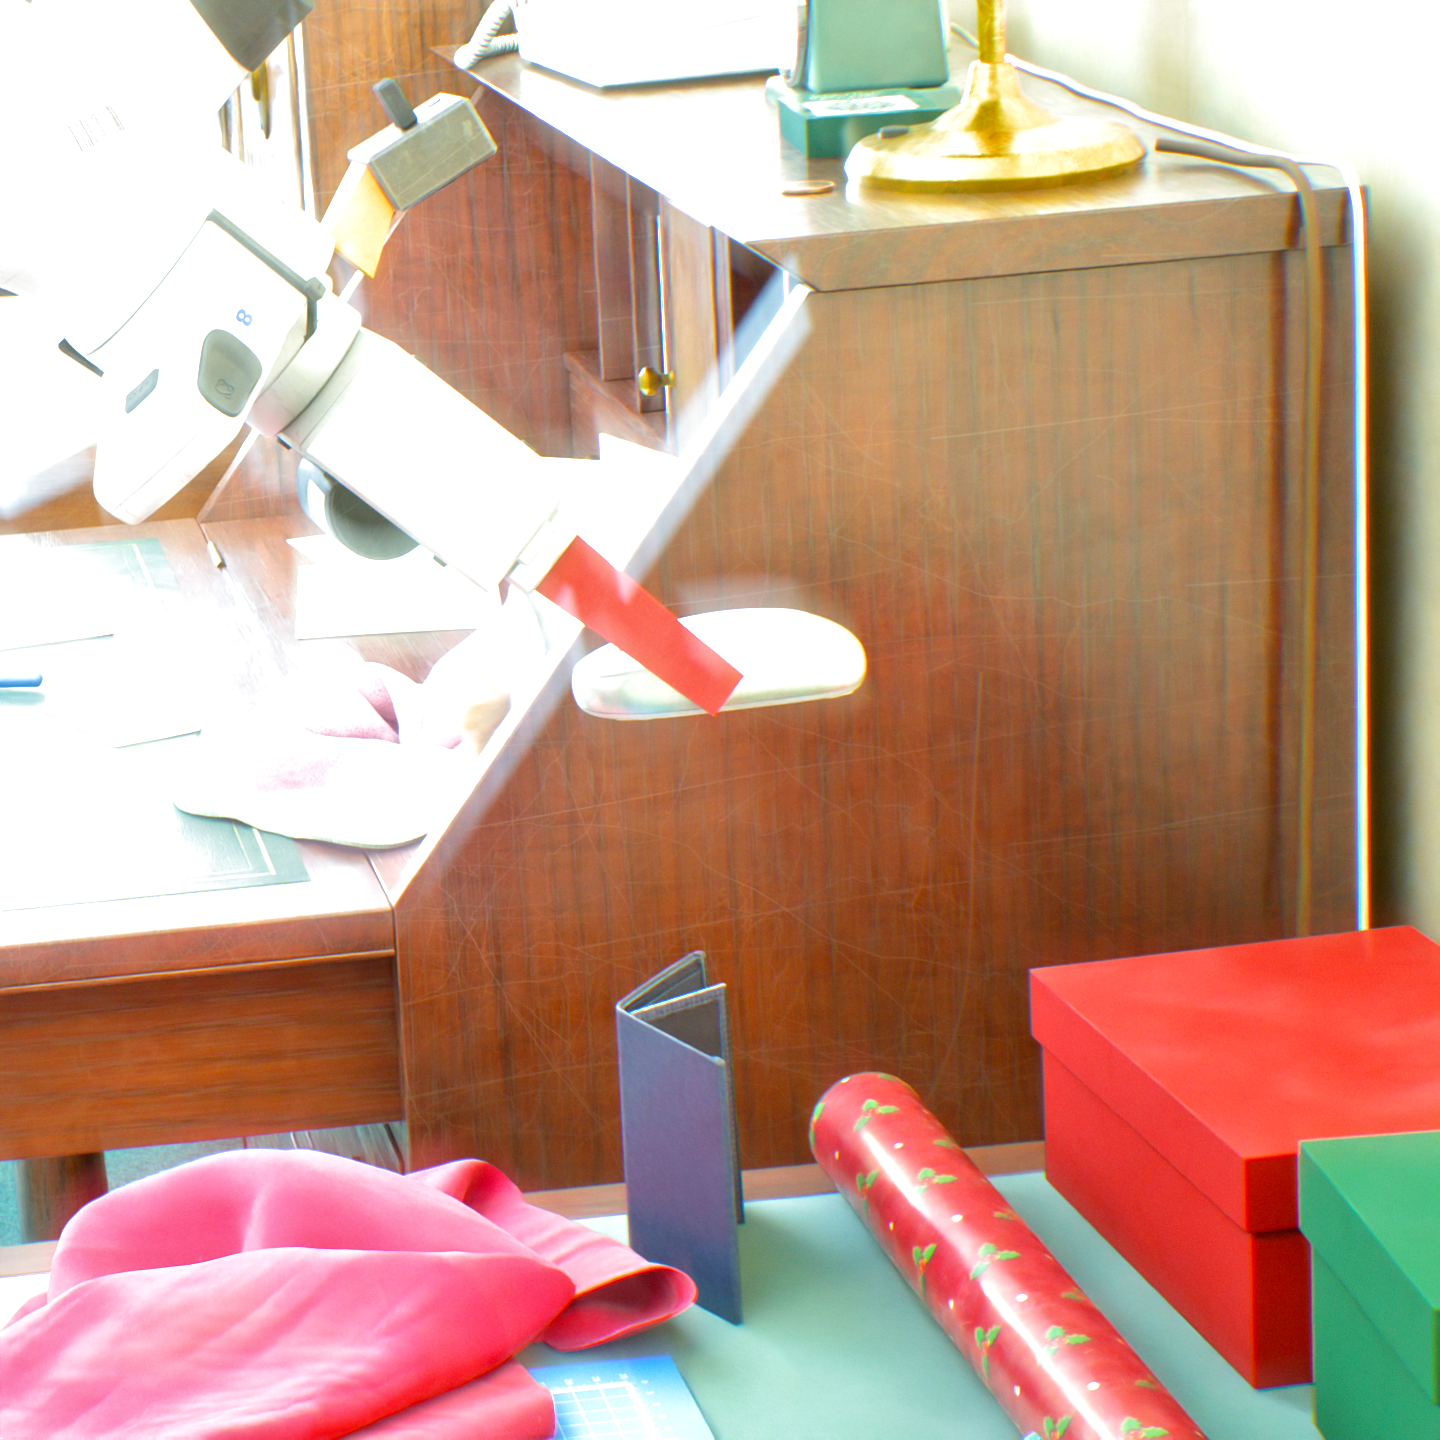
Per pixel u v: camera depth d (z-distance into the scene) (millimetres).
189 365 1452
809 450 1841
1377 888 1970
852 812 1878
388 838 1961
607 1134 1903
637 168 2050
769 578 1852
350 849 1962
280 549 2580
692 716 1863
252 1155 1639
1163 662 1873
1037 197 1865
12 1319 1612
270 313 1472
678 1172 1593
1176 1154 1531
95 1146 1910
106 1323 1559
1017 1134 1917
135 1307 1563
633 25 2342
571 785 1866
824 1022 1898
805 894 1885
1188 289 1837
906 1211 1574
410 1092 1892
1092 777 1883
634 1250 1635
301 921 1871
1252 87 2039
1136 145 1920
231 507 2670
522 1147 1901
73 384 3093
